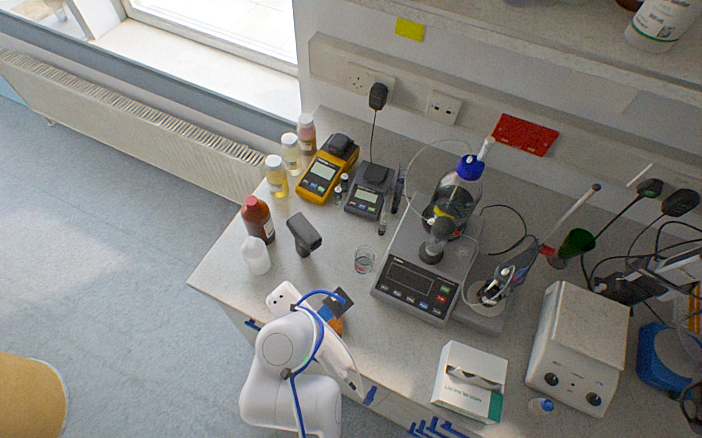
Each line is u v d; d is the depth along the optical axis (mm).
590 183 1048
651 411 824
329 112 1267
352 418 1613
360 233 1033
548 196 1112
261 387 494
